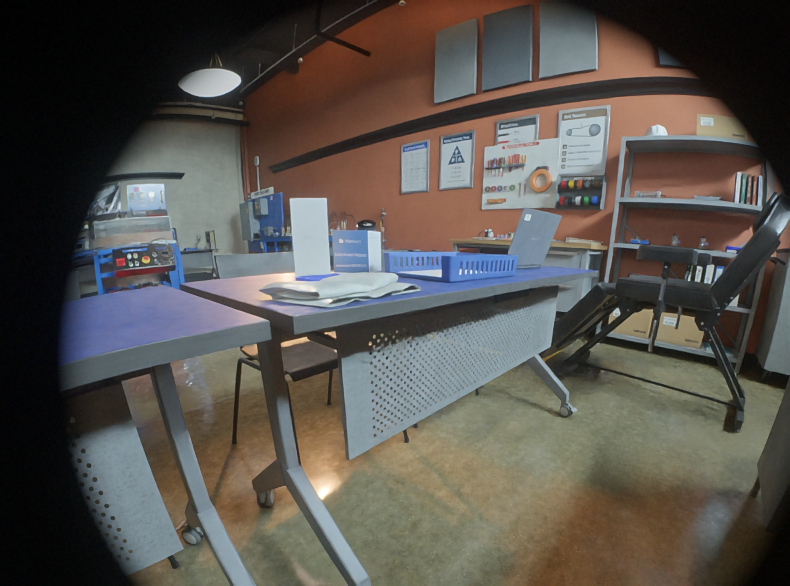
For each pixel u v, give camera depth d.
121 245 2.450
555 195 3.331
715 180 2.447
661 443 1.482
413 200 4.510
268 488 0.906
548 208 3.427
